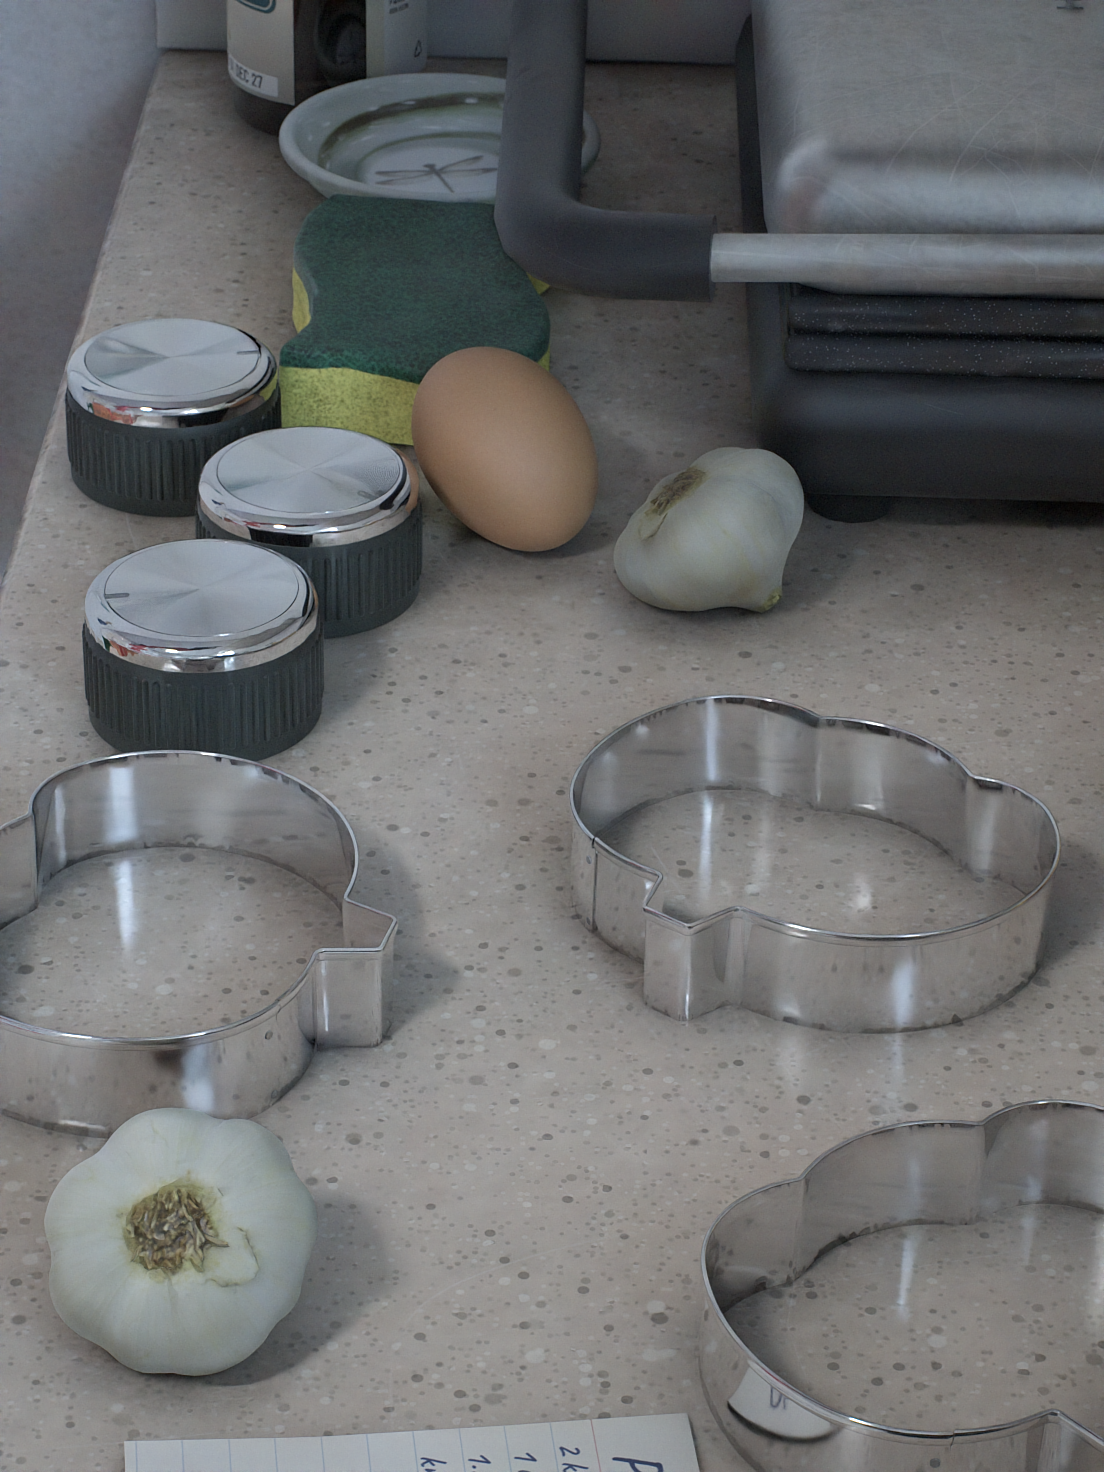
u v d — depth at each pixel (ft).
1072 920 2.673
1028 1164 2.379
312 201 3.719
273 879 2.695
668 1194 2.399
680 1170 2.420
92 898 2.670
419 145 3.772
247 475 2.994
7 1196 2.382
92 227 4.190
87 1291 2.199
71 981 2.583
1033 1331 2.293
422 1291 2.313
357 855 2.575
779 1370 2.258
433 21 4.026
